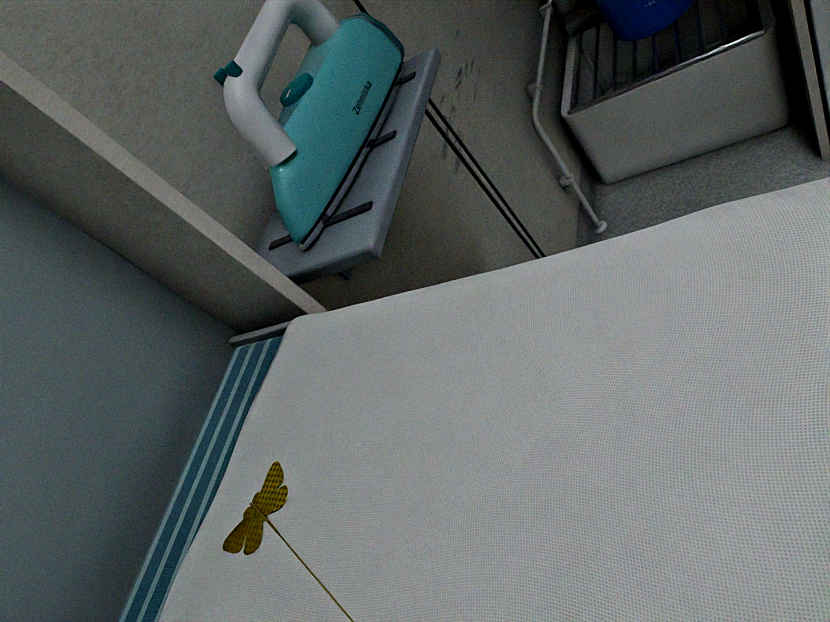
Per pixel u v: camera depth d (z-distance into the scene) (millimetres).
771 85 1301
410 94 606
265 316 539
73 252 468
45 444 426
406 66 656
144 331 503
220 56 642
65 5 510
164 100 573
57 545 420
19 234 438
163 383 508
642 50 1663
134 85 550
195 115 600
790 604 190
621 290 301
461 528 280
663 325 275
